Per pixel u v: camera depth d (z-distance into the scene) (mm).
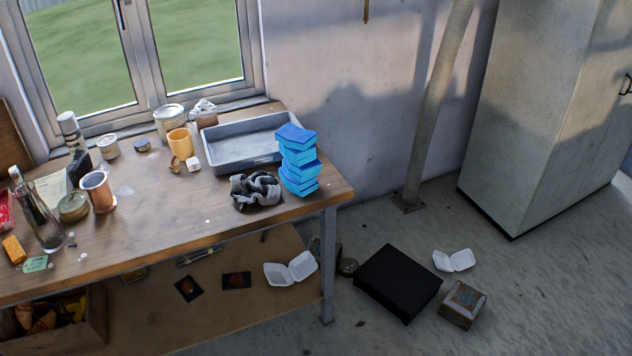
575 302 1618
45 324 1240
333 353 1504
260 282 1530
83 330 1178
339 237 2018
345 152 1936
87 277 878
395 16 1585
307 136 1001
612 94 1562
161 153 1276
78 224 1003
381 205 2209
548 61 1434
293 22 1414
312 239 1866
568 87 1379
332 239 1269
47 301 1378
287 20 1399
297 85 1589
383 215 2144
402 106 1918
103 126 1361
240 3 1337
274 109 1504
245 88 1549
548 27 1375
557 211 2042
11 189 1128
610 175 2222
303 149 990
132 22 1195
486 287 1735
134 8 1170
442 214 2141
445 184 2350
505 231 1971
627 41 1362
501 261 1855
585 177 1972
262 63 1505
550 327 1529
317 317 1642
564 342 1459
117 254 920
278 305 1444
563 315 1570
